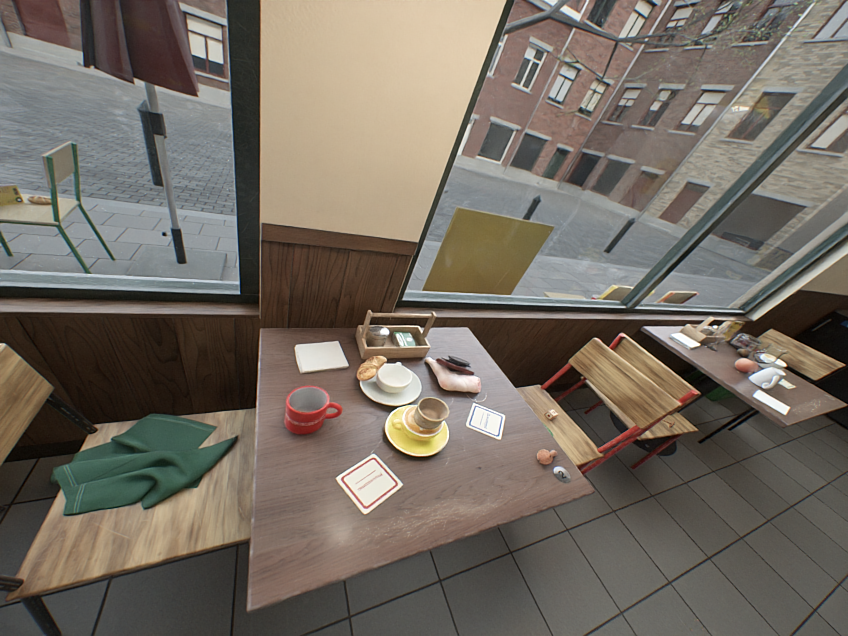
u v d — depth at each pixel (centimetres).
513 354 160.0
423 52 62.1
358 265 93.0
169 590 90.1
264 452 62.3
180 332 90.5
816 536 167.6
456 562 114.4
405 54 61.5
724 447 211.3
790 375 167.9
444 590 106.6
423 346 96.9
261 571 47.3
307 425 65.4
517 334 147.6
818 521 177.0
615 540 136.9
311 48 56.8
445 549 117.0
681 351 157.3
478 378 93.3
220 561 98.1
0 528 91.8
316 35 55.8
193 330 91.4
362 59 60.0
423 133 72.7
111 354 88.7
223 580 94.7
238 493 77.4
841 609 137.1
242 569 97.9
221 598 91.4
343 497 59.0
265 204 73.1
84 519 66.1
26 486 101.2
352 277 95.4
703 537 149.4
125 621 83.3
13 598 55.1
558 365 186.2
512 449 78.7
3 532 91.3
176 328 89.2
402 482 64.4
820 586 143.7
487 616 103.7
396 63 62.1
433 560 113.1
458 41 62.6
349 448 67.6
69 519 65.5
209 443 85.7
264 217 75.1
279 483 58.2
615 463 174.3
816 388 162.1
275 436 65.6
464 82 68.0
